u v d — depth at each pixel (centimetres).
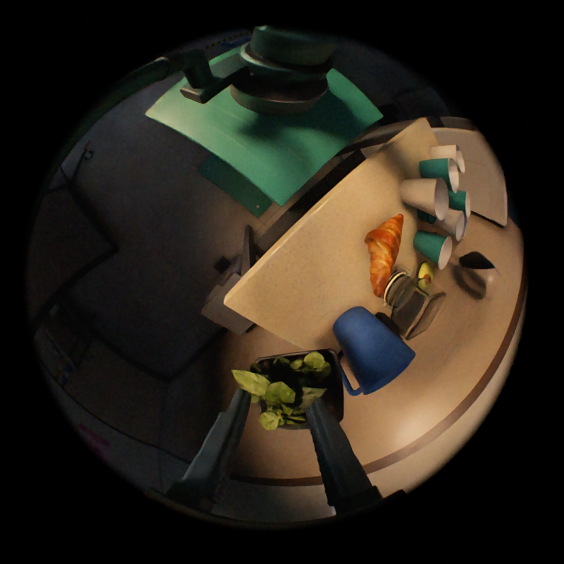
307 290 27.6
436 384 16.4
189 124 13.4
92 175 40.1
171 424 84.6
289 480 18.8
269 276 25.1
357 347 24.6
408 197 19.1
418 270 29.0
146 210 72.0
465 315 17.9
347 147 48.1
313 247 23.8
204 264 97.4
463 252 23.5
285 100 11.0
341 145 18.4
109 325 105.7
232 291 26.4
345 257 25.6
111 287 88.4
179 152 60.3
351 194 20.4
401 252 27.4
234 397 9.0
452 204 19.1
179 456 47.1
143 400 105.1
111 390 76.1
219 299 69.7
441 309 25.6
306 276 26.2
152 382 135.8
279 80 7.4
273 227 59.5
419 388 19.7
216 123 14.4
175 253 89.9
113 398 70.8
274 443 34.2
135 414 80.5
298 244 23.2
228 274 78.2
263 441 36.9
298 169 20.2
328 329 34.2
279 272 25.0
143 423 79.2
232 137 16.2
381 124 59.4
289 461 25.7
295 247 23.4
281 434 36.0
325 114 15.2
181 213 79.1
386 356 19.5
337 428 5.5
